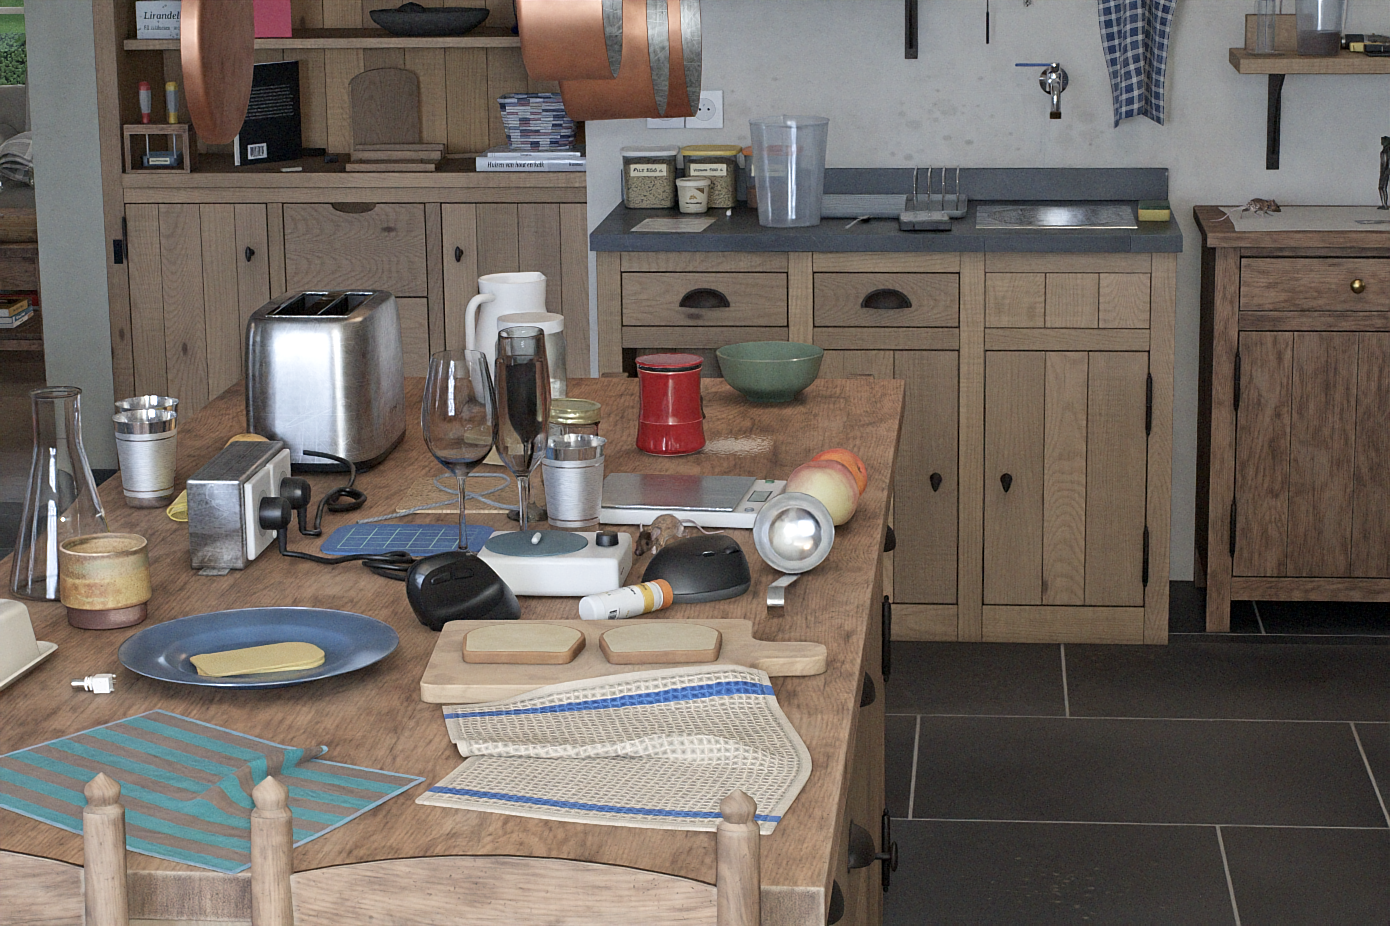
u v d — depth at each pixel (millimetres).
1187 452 6542
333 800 2399
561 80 2570
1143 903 4670
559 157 7066
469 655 2718
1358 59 6034
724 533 3270
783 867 2237
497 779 2442
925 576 6122
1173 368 5974
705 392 4060
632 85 2755
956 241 5940
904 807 5135
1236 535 6141
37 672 2773
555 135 7111
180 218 7176
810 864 2242
